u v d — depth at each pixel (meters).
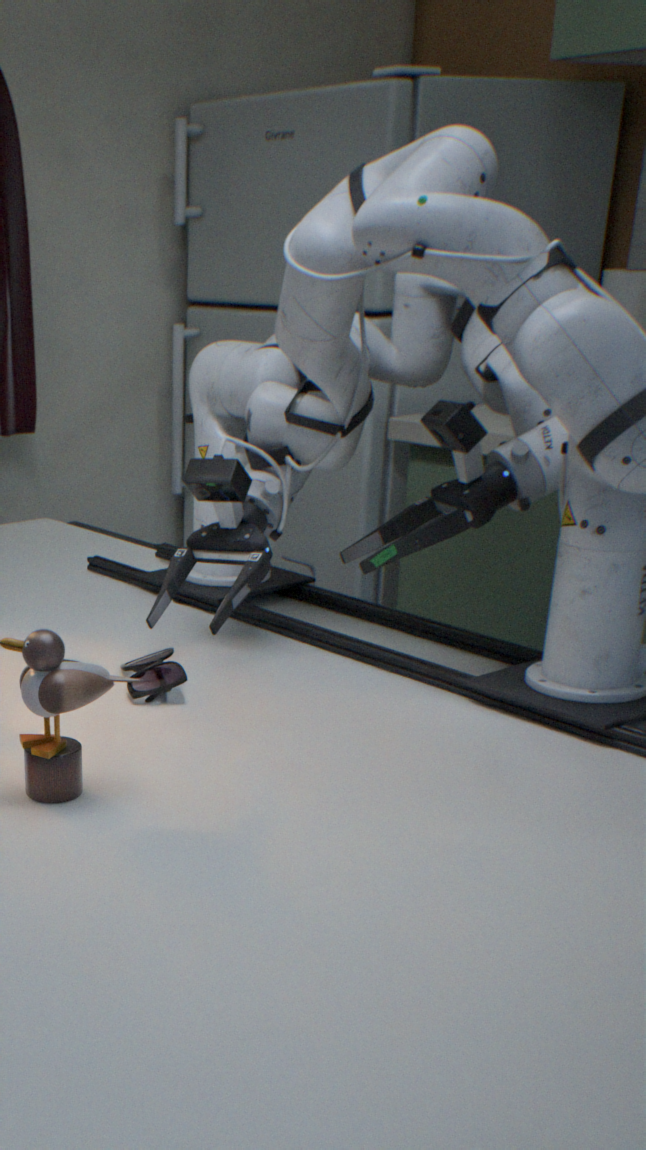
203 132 2.595
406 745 1.365
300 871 1.116
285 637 1.715
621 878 1.088
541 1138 0.792
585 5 2.203
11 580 2.018
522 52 2.679
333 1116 0.816
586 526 1.338
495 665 1.589
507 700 1.445
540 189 2.450
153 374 2.828
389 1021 0.909
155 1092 0.843
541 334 1.209
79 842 1.179
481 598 2.369
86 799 1.264
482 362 1.643
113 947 1.010
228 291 2.648
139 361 2.798
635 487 1.247
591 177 2.509
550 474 1.496
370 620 1.763
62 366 2.705
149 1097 0.839
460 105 2.283
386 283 2.331
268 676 1.576
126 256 2.696
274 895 1.078
